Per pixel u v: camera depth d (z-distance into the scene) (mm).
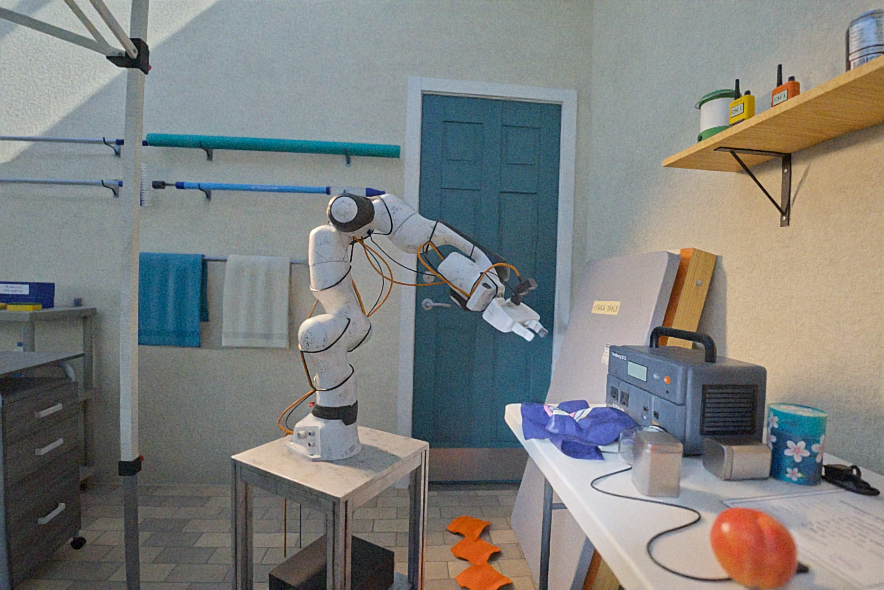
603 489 667
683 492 660
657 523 569
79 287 1980
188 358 2039
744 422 797
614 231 1907
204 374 2048
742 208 1156
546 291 2199
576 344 1693
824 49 910
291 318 2034
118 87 1968
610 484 685
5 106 1920
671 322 1249
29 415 1272
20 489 1232
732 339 1180
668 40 1512
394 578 1263
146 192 1996
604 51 2040
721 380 789
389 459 1120
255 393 2074
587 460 781
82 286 1981
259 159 2042
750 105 958
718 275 1244
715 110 1069
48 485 1354
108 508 1808
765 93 1078
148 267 1908
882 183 789
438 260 2143
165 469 2043
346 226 1080
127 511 1098
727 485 685
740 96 1055
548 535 1033
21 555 1228
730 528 440
